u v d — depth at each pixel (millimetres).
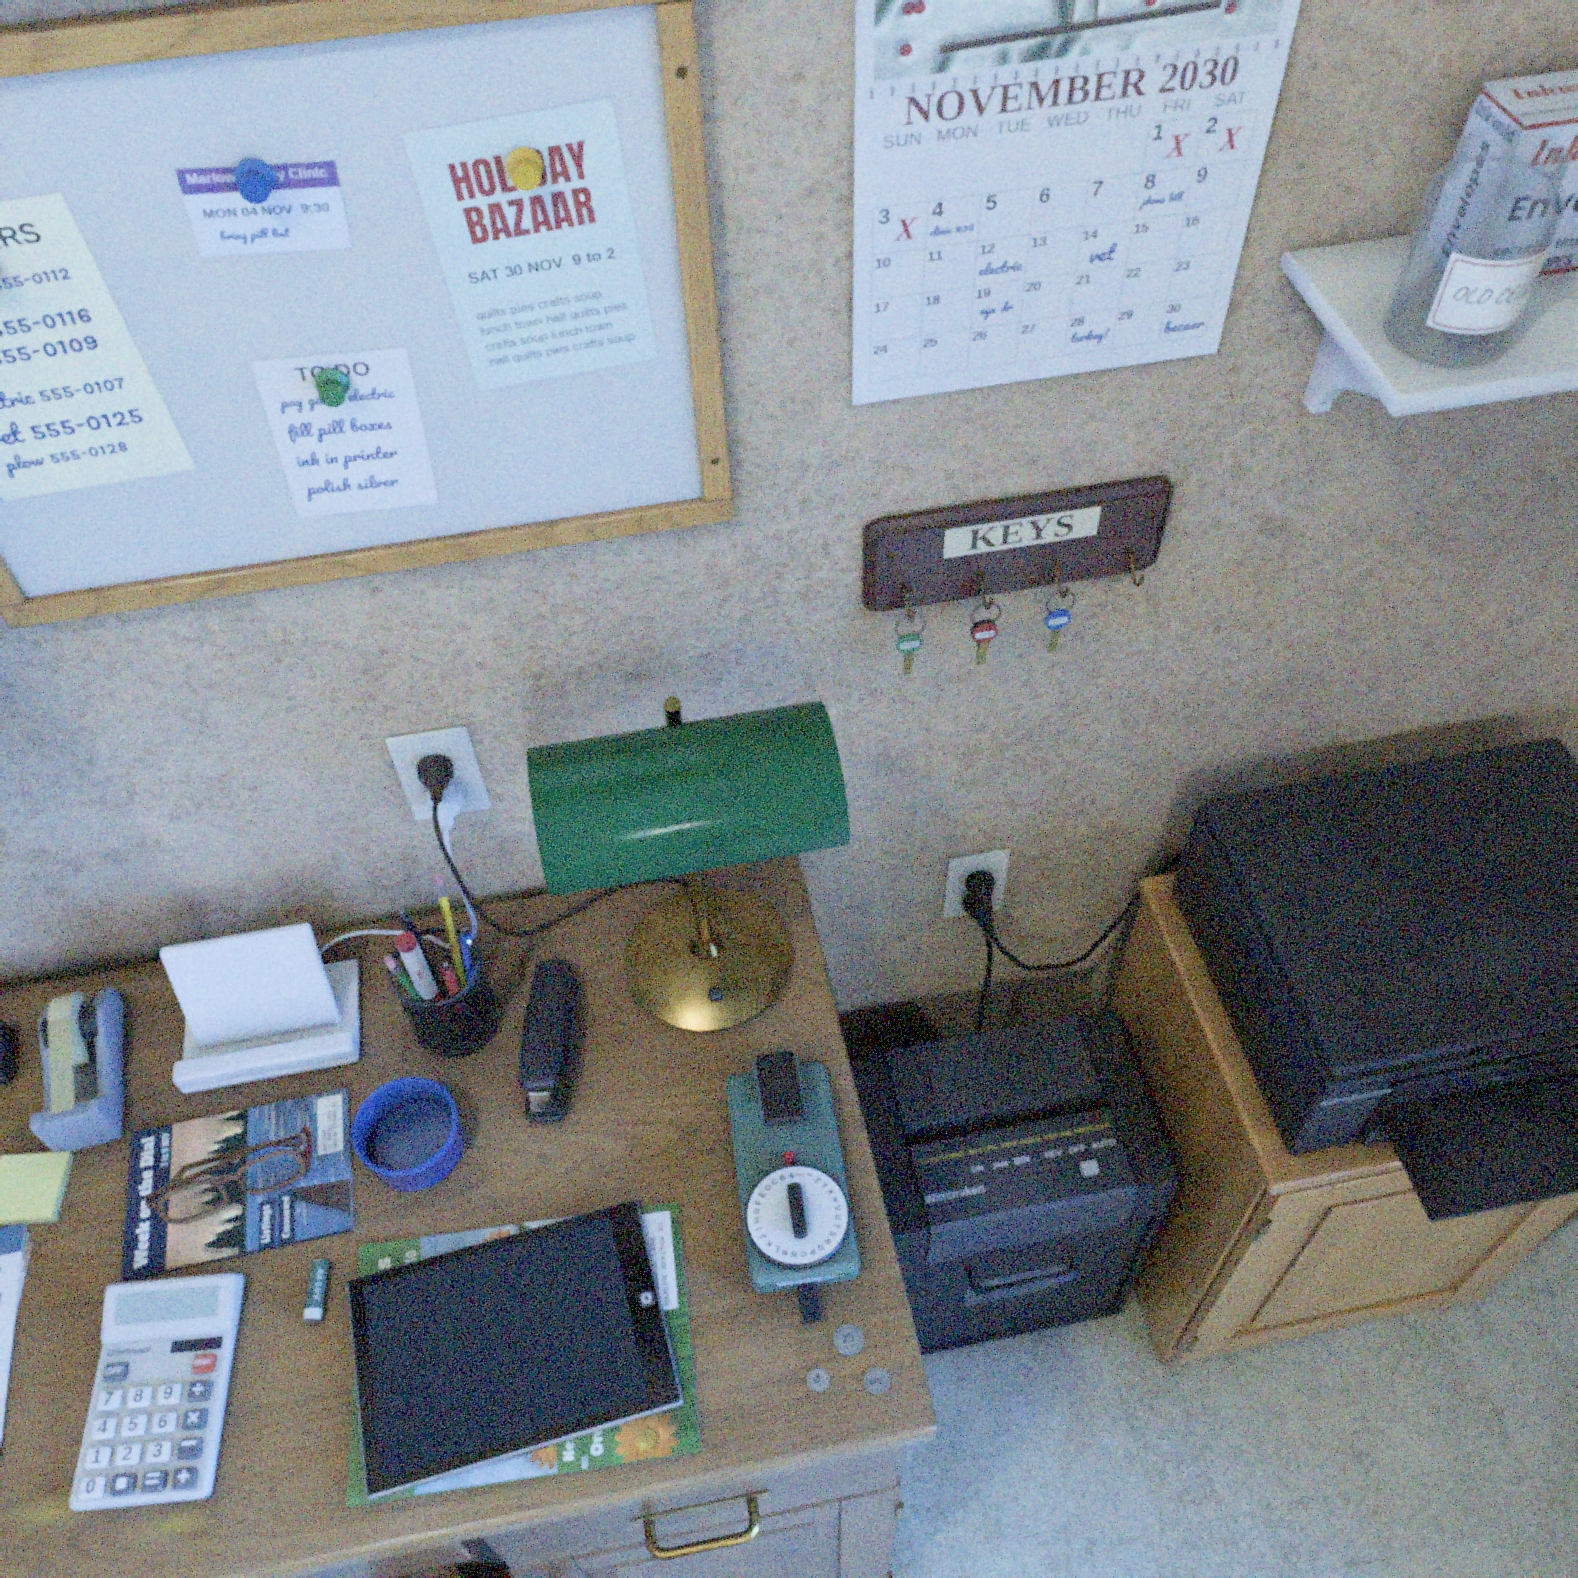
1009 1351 1854
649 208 887
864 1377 1109
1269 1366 1832
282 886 1347
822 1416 1094
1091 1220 1575
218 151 812
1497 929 1312
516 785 1298
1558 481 1249
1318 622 1336
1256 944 1345
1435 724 1504
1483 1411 1790
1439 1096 1336
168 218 835
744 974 1320
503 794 1305
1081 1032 1656
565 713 1237
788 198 908
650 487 1055
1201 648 1333
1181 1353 1759
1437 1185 1283
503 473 1020
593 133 844
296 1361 1132
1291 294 1040
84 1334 1151
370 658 1144
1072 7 844
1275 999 1323
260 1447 1092
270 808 1259
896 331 994
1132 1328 1868
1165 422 1112
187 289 871
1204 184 951
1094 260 980
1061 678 1328
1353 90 925
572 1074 1283
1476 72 931
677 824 1039
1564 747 1446
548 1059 1228
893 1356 1120
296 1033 1305
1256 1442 1776
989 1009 1807
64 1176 1229
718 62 834
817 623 1210
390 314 909
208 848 1285
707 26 817
